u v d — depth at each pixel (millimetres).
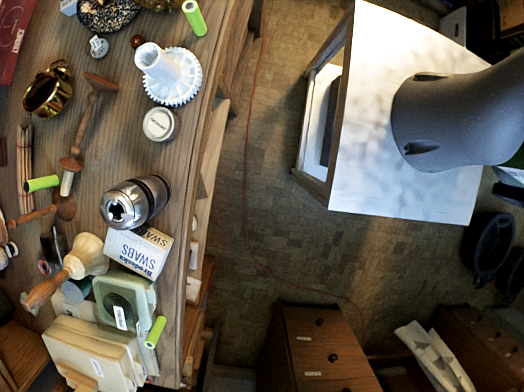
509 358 681
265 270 1102
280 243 1076
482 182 1099
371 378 665
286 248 1084
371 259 1135
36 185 246
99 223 317
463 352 945
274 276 1107
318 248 1096
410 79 417
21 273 325
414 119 388
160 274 342
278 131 967
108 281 268
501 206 1154
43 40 240
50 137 280
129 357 319
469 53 418
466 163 343
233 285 1109
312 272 1123
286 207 1041
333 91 761
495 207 1150
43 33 237
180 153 305
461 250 1189
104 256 320
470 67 426
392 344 1311
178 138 301
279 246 1079
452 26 787
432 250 1162
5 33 175
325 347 814
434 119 345
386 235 1112
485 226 998
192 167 311
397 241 1126
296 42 887
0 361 193
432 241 1149
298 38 883
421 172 475
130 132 293
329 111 791
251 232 1055
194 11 211
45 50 246
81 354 273
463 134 295
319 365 716
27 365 274
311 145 840
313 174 864
